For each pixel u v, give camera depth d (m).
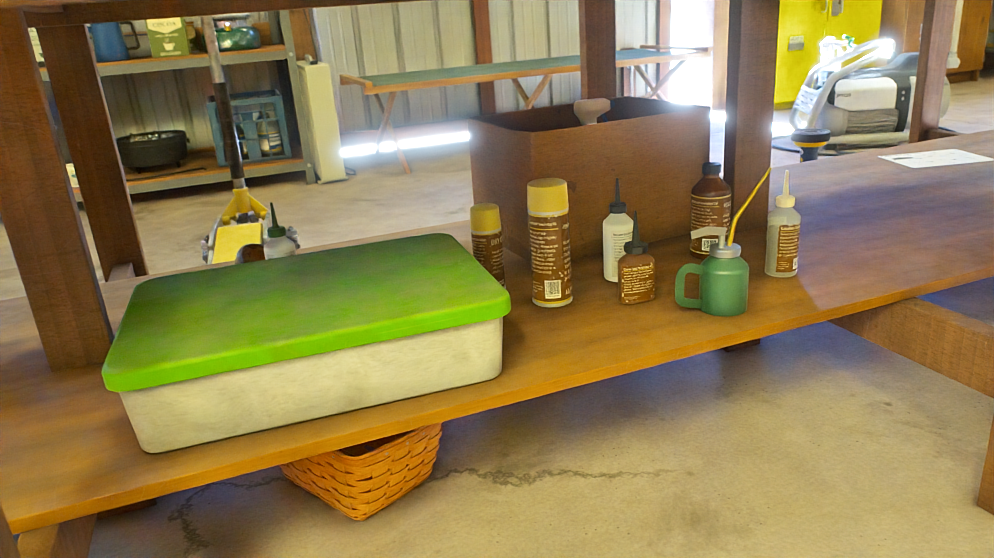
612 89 1.962
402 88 3.420
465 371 0.948
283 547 1.091
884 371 1.456
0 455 0.878
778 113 4.465
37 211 1.017
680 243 1.446
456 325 0.907
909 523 1.047
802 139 2.213
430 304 0.919
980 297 1.754
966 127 3.677
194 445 0.866
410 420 0.899
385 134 4.227
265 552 1.083
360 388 0.907
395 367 0.912
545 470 1.226
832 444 1.239
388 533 1.104
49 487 0.809
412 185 3.301
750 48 1.366
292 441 0.863
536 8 4.371
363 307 0.925
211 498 1.216
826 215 1.553
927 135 2.424
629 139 1.373
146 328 0.909
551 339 1.076
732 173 1.446
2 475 0.837
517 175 1.369
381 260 1.096
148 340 0.873
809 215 1.561
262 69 3.846
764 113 1.423
